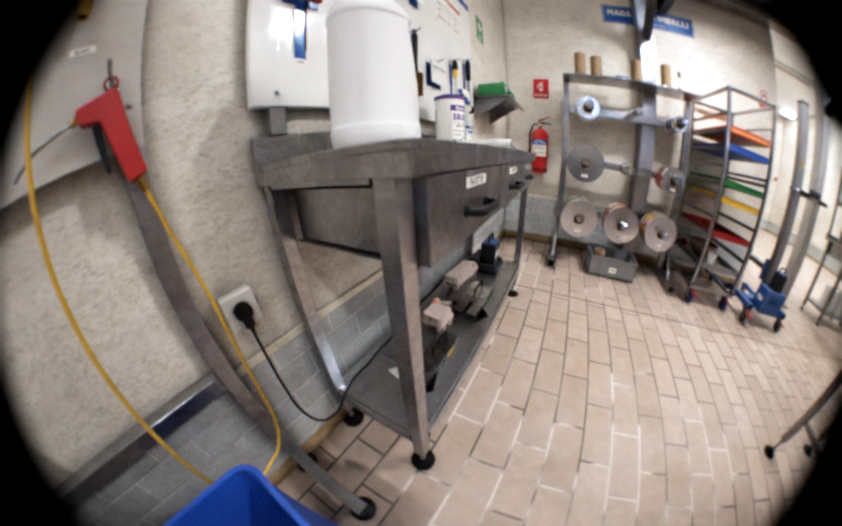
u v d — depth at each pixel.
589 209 1.576
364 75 0.270
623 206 1.484
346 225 0.385
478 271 1.332
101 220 0.160
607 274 1.595
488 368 0.995
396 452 0.672
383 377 0.717
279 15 0.274
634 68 0.993
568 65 1.458
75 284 0.126
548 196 2.102
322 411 0.681
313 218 0.427
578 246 2.130
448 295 1.119
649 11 0.652
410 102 0.332
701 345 0.820
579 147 1.464
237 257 0.406
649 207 1.601
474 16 1.027
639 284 1.481
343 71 0.264
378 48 0.257
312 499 0.494
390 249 0.294
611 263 1.547
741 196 0.965
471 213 0.387
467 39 0.951
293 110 0.426
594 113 1.302
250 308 0.399
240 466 0.226
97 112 0.085
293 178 0.326
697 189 1.117
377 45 0.254
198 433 0.321
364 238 0.375
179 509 0.217
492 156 0.438
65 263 0.108
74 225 0.117
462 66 0.969
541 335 1.148
